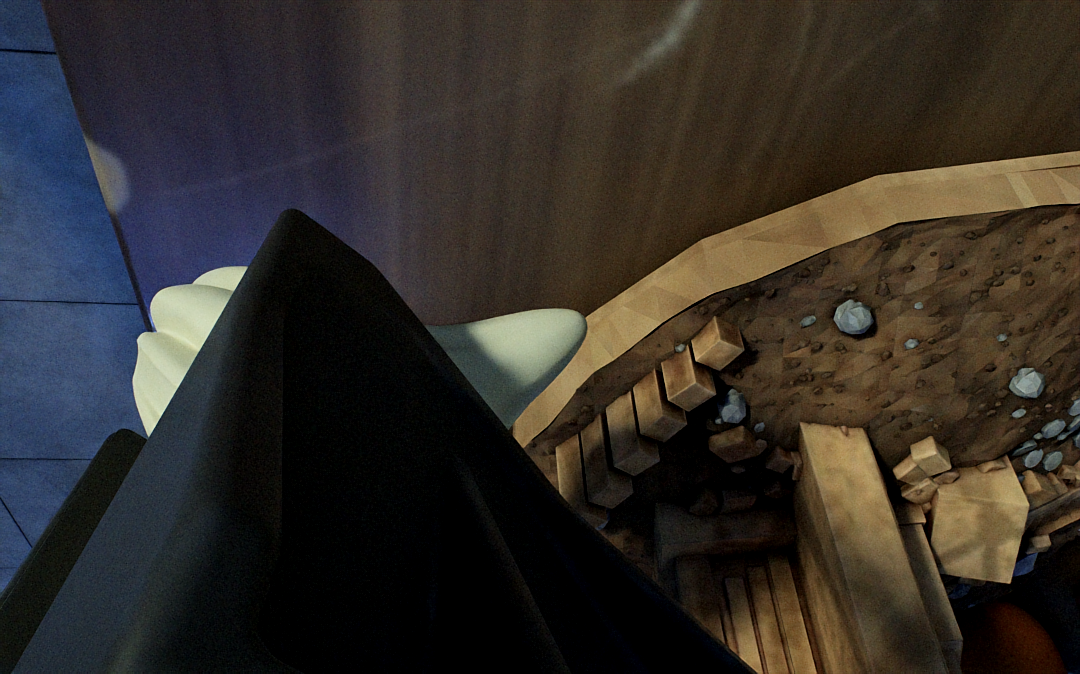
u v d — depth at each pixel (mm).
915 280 193
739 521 232
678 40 166
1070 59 175
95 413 1499
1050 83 179
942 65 174
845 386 209
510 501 85
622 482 211
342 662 57
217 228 192
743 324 201
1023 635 341
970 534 229
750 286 193
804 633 221
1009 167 191
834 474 209
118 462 112
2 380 1421
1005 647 337
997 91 179
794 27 165
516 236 200
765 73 172
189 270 201
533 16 160
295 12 157
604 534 252
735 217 200
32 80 1030
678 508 235
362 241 198
